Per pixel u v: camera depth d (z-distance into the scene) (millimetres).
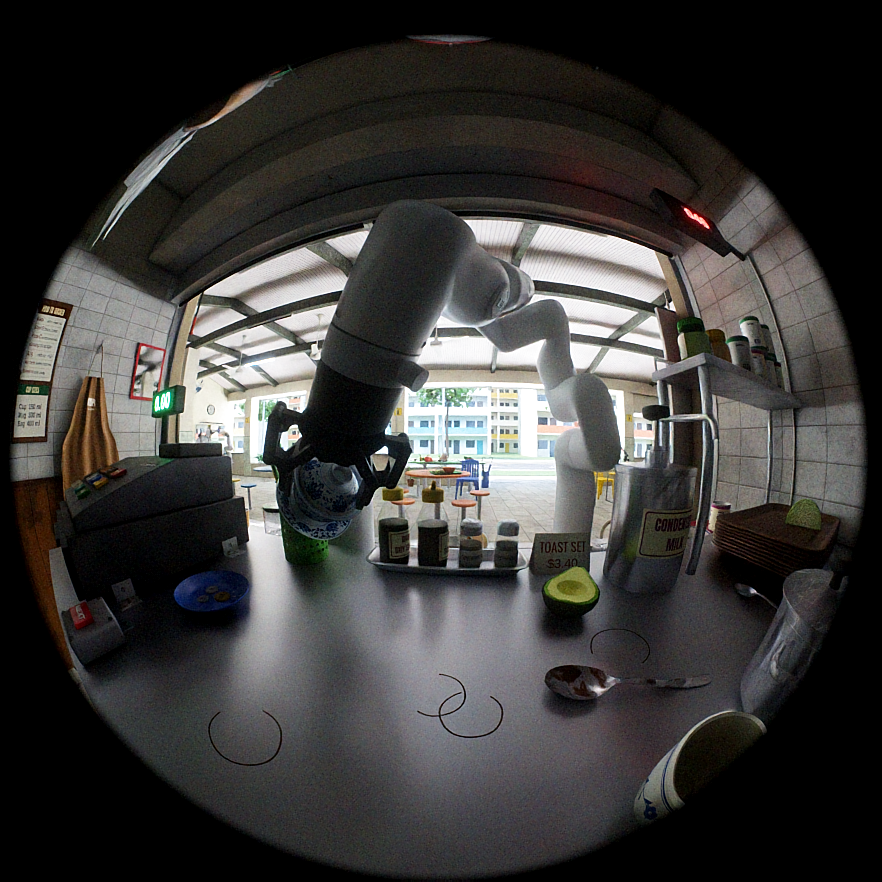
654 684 106
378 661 195
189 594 209
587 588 259
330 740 96
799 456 207
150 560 197
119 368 550
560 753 81
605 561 340
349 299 141
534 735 104
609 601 268
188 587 218
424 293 140
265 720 94
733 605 150
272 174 417
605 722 96
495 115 270
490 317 212
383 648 215
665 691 98
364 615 271
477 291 173
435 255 124
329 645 208
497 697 150
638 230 528
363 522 562
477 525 390
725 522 279
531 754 86
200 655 129
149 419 819
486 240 2577
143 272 476
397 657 203
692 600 206
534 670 177
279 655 175
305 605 273
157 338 766
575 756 74
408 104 288
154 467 240
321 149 374
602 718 101
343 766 74
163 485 249
